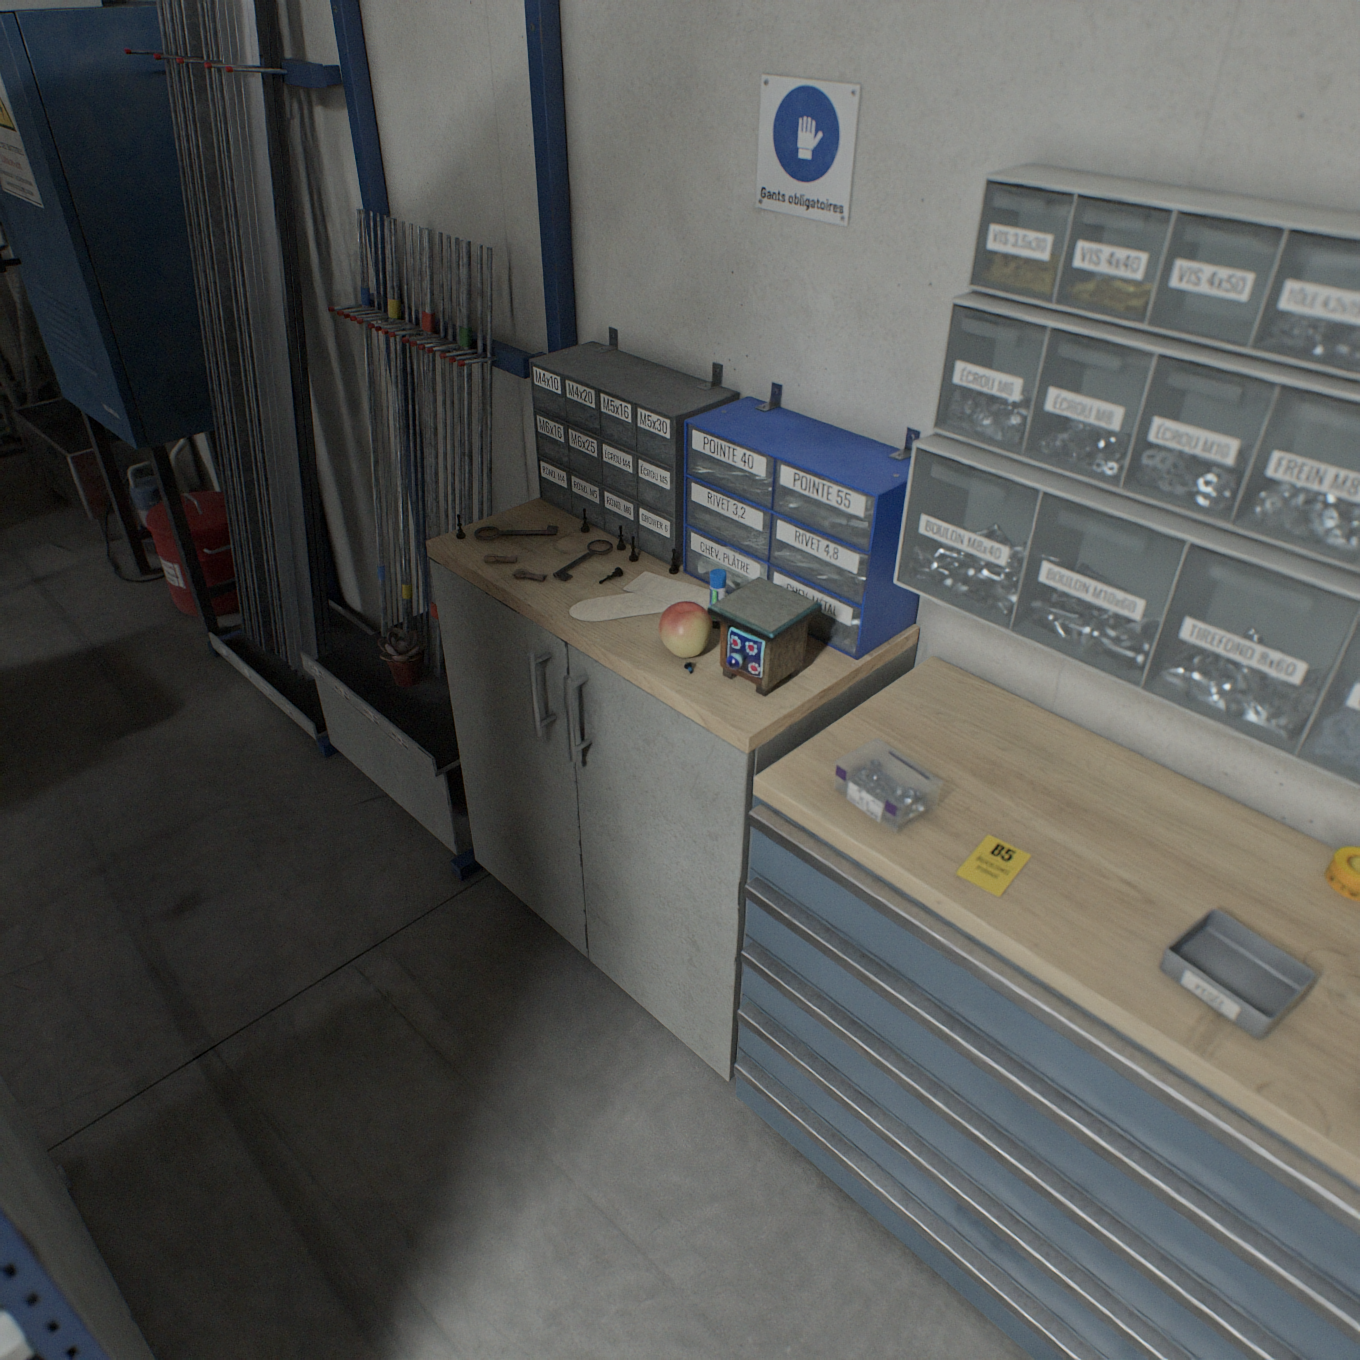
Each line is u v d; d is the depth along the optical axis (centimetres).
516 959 221.7
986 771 142.5
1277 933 119.7
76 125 242.6
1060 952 117.4
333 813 258.1
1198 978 111.1
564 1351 160.8
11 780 267.9
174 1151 186.9
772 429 159.5
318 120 230.5
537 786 195.6
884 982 135.9
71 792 264.2
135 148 252.8
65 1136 189.2
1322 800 129.9
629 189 171.9
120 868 243.0
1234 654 113.2
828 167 143.1
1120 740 147.5
